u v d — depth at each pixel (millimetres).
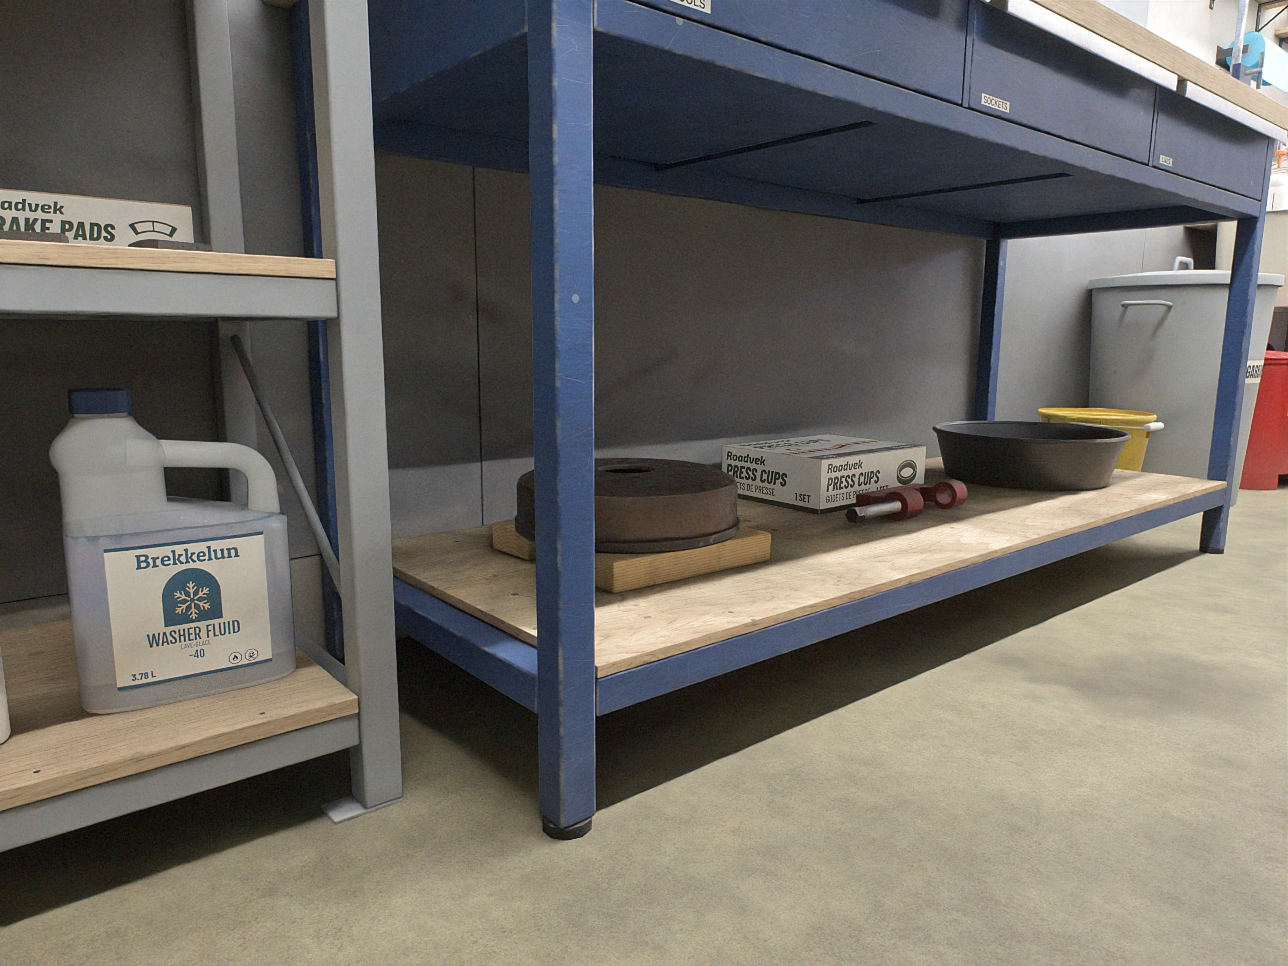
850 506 1521
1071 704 1104
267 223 1121
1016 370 2409
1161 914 703
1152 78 1285
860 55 913
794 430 1841
